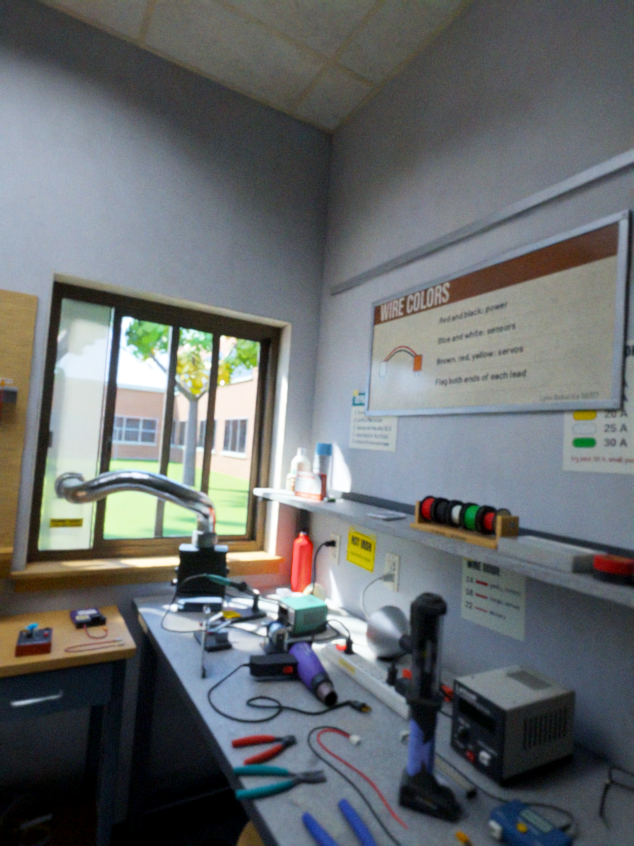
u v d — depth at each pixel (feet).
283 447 6.817
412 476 5.137
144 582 5.837
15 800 4.986
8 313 5.130
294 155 6.907
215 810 6.309
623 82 3.555
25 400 5.208
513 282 4.214
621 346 3.375
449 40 5.212
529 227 4.146
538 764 3.044
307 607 5.011
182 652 4.412
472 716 3.104
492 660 4.101
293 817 2.552
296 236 6.923
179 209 6.086
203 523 5.550
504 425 4.196
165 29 5.579
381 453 5.619
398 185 5.768
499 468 4.203
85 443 5.917
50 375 5.672
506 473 4.137
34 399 5.292
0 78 5.137
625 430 3.335
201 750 6.224
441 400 4.837
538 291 3.994
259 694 3.774
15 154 5.205
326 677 3.797
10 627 4.845
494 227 4.472
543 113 4.121
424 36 5.422
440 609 2.688
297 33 5.504
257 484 7.122
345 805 2.595
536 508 3.869
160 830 5.957
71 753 5.473
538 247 4.012
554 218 3.948
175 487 5.102
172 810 6.031
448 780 2.913
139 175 5.845
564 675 3.562
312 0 5.083
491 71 4.662
